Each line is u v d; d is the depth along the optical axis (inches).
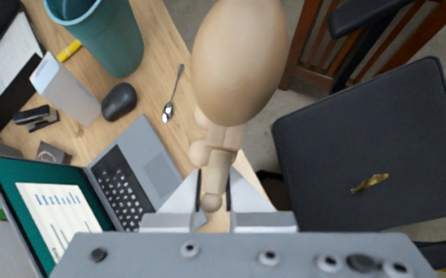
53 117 21.63
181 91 17.63
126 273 2.40
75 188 18.49
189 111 17.56
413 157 20.94
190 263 2.34
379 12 15.14
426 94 20.26
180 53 17.37
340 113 22.77
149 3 17.85
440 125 20.21
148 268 2.39
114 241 2.76
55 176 17.51
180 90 17.65
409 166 21.10
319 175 23.91
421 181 20.96
